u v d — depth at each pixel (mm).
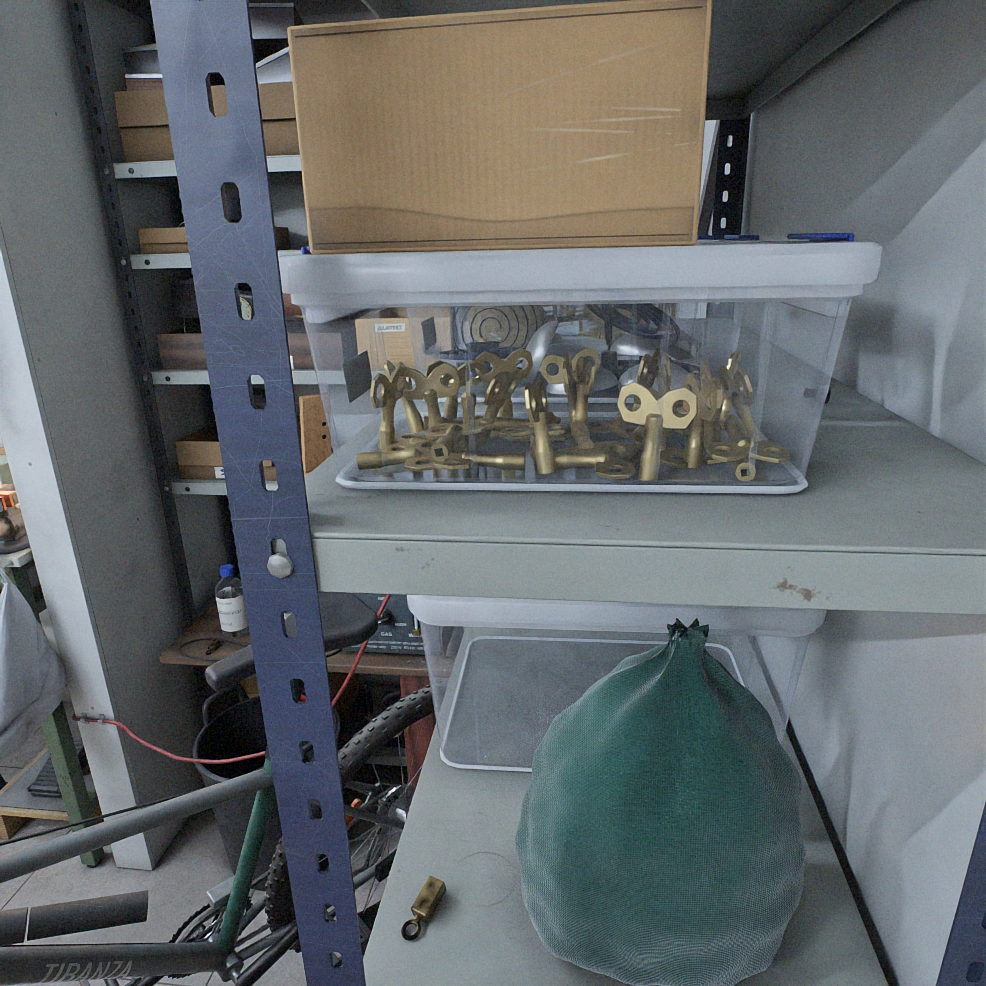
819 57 694
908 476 384
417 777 1786
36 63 1395
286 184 1835
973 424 438
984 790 418
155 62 1530
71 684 1652
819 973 519
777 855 468
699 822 455
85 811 1796
